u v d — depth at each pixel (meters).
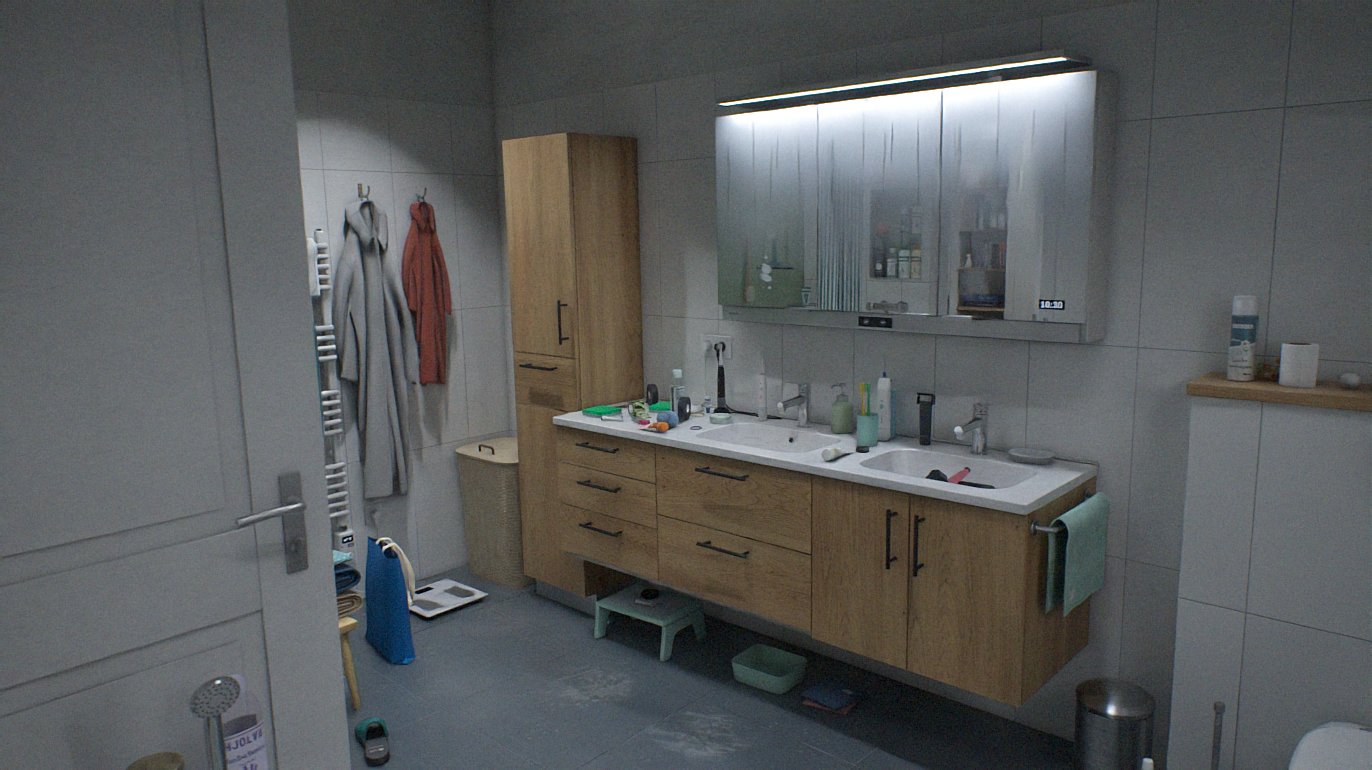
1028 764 2.686
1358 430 2.052
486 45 4.208
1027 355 2.735
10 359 1.403
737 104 3.137
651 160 3.645
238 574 1.683
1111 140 2.483
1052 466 2.630
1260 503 2.200
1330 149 2.182
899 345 3.016
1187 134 2.378
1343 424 2.069
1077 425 2.664
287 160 1.679
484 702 3.100
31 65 1.388
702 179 3.483
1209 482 2.268
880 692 3.117
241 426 1.669
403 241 3.990
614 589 3.832
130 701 1.572
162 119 1.525
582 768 2.708
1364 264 2.167
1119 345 2.558
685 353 3.659
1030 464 2.656
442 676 3.288
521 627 3.684
